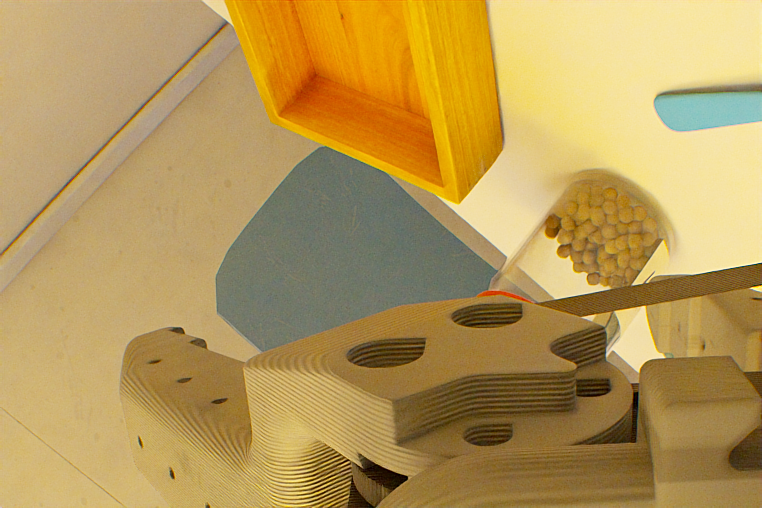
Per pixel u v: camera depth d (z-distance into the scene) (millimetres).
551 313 72
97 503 1191
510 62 509
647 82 458
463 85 498
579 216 537
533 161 571
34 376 1186
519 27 482
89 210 1228
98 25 877
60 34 820
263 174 1298
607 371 69
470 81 502
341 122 595
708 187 493
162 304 1241
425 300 997
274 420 76
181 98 1246
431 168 565
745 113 422
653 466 50
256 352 1268
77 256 1217
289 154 1311
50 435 1184
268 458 79
